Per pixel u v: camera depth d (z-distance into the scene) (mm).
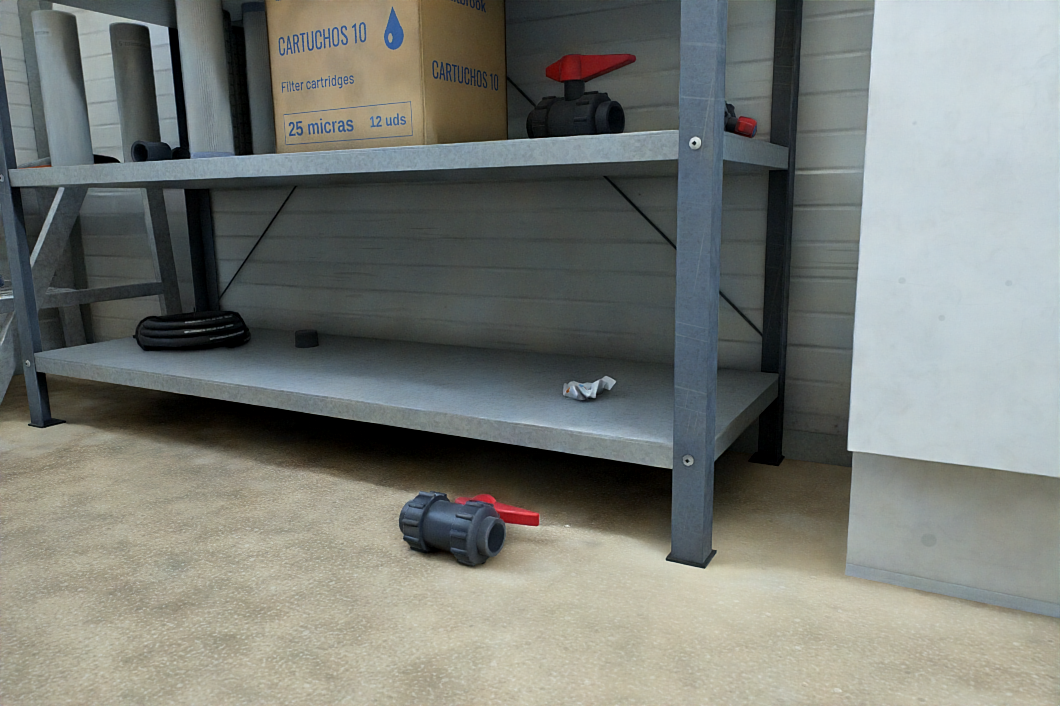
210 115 1159
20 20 1804
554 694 619
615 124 1089
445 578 814
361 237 1496
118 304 1892
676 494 829
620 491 1049
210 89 1153
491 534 854
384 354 1345
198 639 707
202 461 1202
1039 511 715
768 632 703
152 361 1315
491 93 1138
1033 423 649
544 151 839
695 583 795
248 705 612
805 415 1151
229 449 1259
